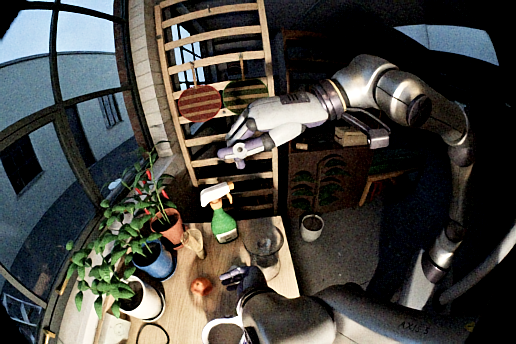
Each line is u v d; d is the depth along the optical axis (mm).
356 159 1182
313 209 1476
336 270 1015
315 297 125
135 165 360
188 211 984
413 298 190
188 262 440
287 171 1258
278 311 104
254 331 92
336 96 166
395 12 647
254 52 683
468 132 74
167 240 462
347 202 1460
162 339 211
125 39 452
